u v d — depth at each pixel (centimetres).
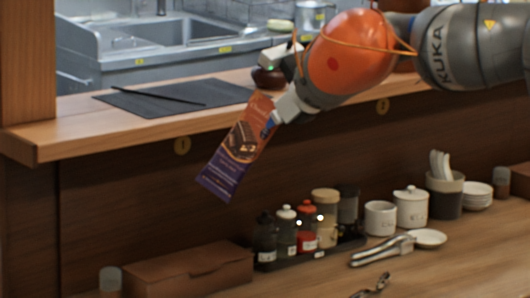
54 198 247.8
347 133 293.6
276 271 269.6
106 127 238.4
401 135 305.5
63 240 250.0
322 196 278.3
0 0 229.9
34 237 247.0
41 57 238.0
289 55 221.9
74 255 252.6
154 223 263.5
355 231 284.1
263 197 281.4
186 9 574.6
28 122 239.7
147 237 263.2
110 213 255.8
